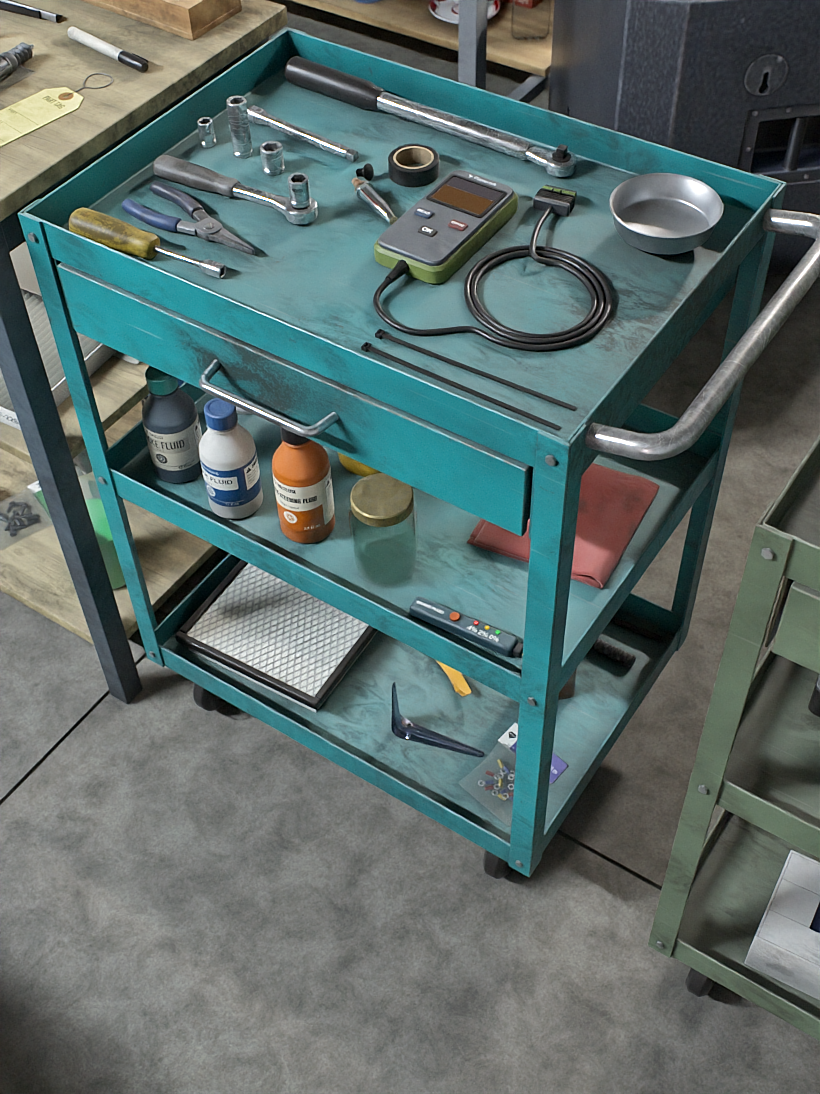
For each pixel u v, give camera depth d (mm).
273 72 1533
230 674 1816
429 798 1631
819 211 2478
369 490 1406
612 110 2326
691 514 1670
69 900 1737
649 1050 1586
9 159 1355
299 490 1439
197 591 1872
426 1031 1609
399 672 1810
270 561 1464
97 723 1923
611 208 1270
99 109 1416
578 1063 1578
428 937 1690
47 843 1794
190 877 1755
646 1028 1604
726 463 2242
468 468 1147
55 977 1668
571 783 1687
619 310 1230
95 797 1840
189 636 1811
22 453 1589
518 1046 1594
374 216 1341
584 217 1330
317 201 1362
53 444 1556
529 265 1280
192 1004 1639
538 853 1591
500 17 2917
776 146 2440
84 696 1955
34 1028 1625
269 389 1241
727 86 2252
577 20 2490
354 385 1167
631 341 1200
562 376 1171
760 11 2157
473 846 1774
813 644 1041
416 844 1778
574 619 1426
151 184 1371
